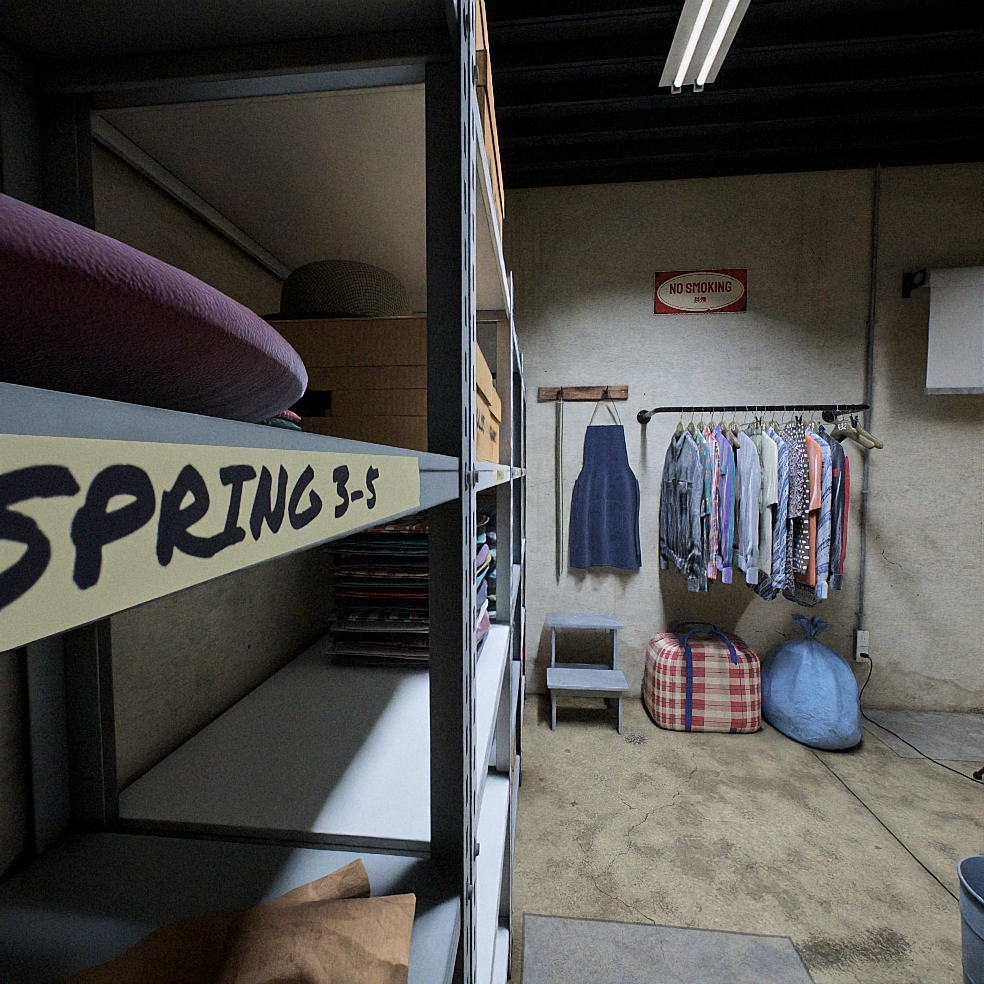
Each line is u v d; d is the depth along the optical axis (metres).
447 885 0.450
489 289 1.060
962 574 2.580
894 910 1.441
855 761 2.179
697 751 2.257
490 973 0.754
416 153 0.606
